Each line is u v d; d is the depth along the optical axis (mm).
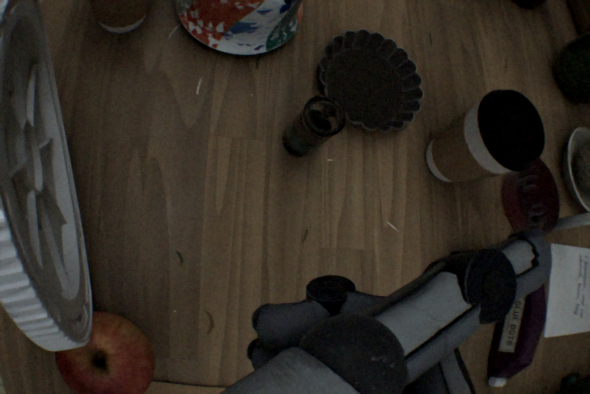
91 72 323
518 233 106
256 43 348
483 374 376
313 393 67
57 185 278
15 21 153
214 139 344
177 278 315
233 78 359
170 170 329
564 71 460
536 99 468
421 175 395
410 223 382
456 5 458
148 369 247
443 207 395
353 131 382
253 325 123
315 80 381
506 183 416
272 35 348
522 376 391
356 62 396
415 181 391
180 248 320
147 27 345
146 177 323
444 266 95
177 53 348
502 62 461
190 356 306
